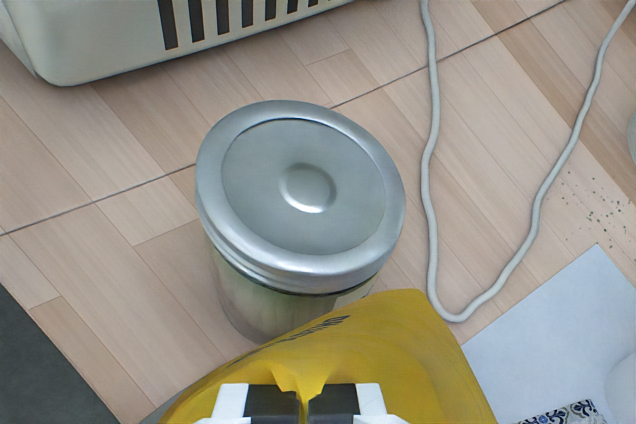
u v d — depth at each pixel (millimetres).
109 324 342
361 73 461
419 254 424
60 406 1104
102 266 352
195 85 410
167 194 378
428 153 449
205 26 389
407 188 440
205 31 392
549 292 450
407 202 436
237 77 423
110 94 389
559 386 425
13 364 1105
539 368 424
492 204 461
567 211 484
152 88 399
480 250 443
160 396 338
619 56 567
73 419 1103
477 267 437
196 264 369
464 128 477
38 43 338
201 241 375
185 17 375
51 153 365
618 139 531
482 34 517
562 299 452
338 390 123
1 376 1094
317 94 441
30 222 348
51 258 345
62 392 1112
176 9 367
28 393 1097
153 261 361
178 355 348
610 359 447
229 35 407
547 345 433
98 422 1113
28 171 357
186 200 381
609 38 551
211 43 403
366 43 472
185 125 398
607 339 453
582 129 521
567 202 487
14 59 377
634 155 526
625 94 553
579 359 438
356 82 456
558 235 473
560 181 493
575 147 511
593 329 452
